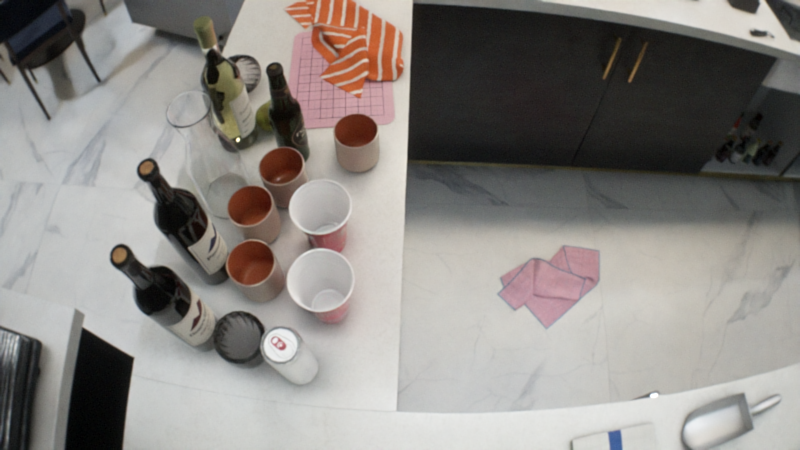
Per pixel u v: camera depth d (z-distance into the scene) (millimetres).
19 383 579
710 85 1445
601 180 1992
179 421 649
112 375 846
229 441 639
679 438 626
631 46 1354
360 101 1007
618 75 1462
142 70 2352
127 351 1545
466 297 1713
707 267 1755
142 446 616
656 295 1698
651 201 1935
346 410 678
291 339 598
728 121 1588
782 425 603
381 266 812
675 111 1576
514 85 1541
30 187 1931
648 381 1509
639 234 1848
